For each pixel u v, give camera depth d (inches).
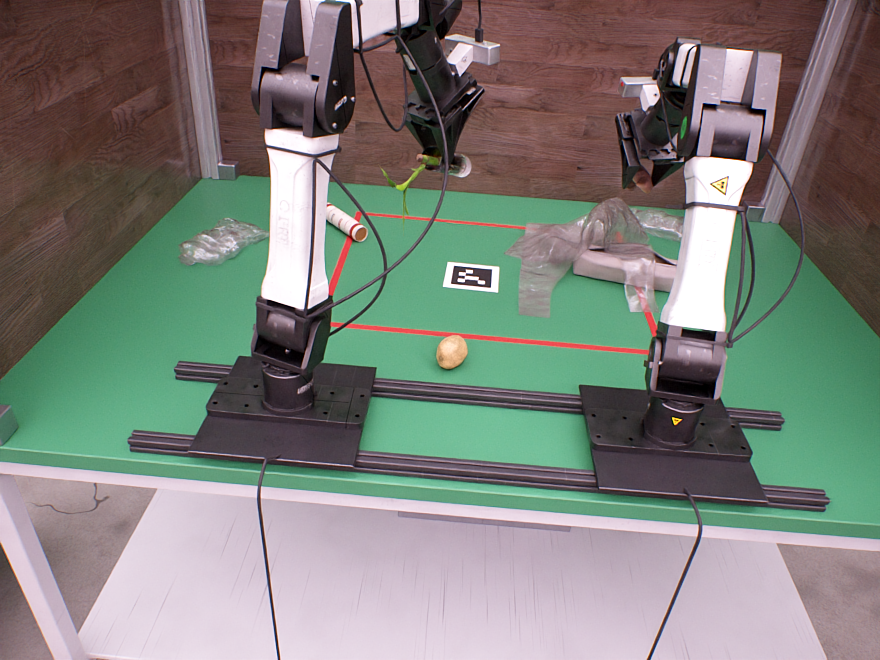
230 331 41.00
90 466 31.94
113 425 33.41
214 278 46.33
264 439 31.72
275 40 26.52
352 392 34.44
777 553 54.43
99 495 67.01
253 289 45.37
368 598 48.92
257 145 61.24
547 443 34.16
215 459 31.87
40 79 37.07
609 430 33.08
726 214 29.88
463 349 38.42
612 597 50.14
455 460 31.62
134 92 47.78
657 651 46.63
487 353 40.59
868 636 58.44
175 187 56.13
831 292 49.86
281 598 48.50
